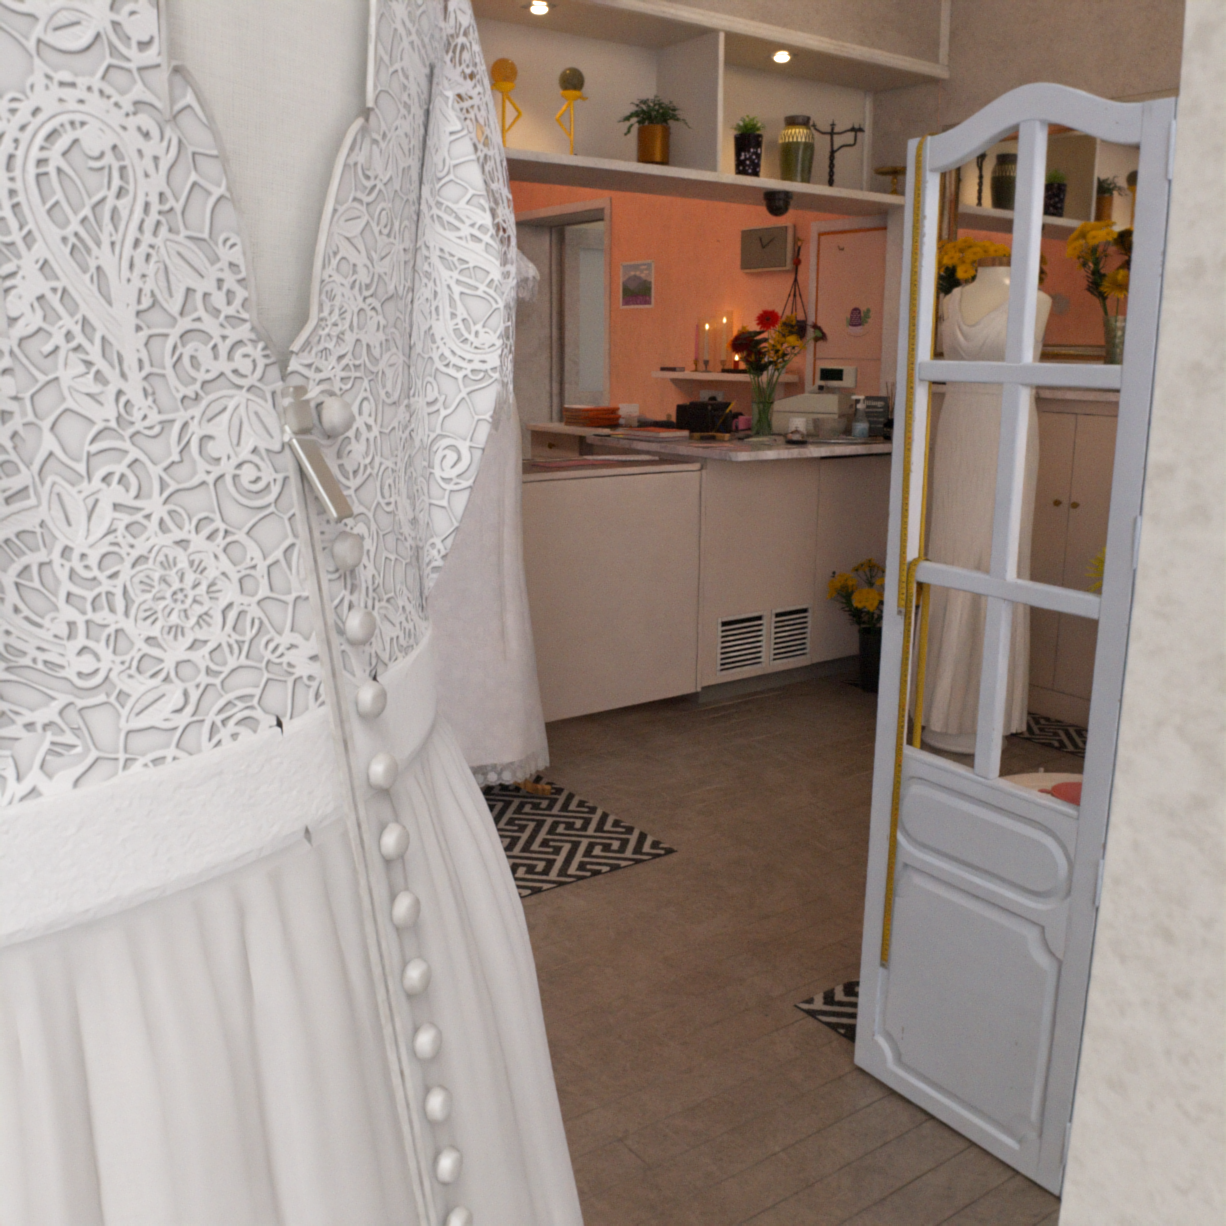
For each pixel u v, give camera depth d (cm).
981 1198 181.3
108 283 22.6
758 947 260.4
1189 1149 31.9
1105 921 33.4
